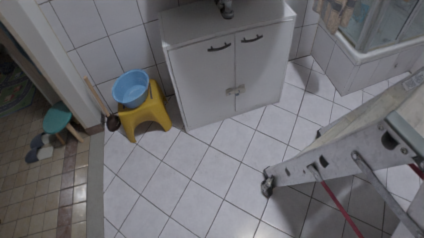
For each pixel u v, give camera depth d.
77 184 1.136
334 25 0.841
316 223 0.939
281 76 1.171
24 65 1.003
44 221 1.015
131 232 0.982
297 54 1.533
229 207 1.026
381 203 0.941
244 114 1.322
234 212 1.011
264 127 1.260
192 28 0.898
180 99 1.068
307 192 1.028
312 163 0.621
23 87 1.682
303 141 1.188
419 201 0.320
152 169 1.167
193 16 0.952
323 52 1.416
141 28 1.058
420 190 0.312
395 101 0.642
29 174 1.185
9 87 1.708
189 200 1.060
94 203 1.070
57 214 1.037
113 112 1.398
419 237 0.332
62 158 1.241
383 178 1.010
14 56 0.950
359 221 0.913
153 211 1.038
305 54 1.557
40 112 1.486
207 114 1.213
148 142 1.264
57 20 0.870
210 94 1.107
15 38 0.759
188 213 1.024
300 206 0.994
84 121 1.228
